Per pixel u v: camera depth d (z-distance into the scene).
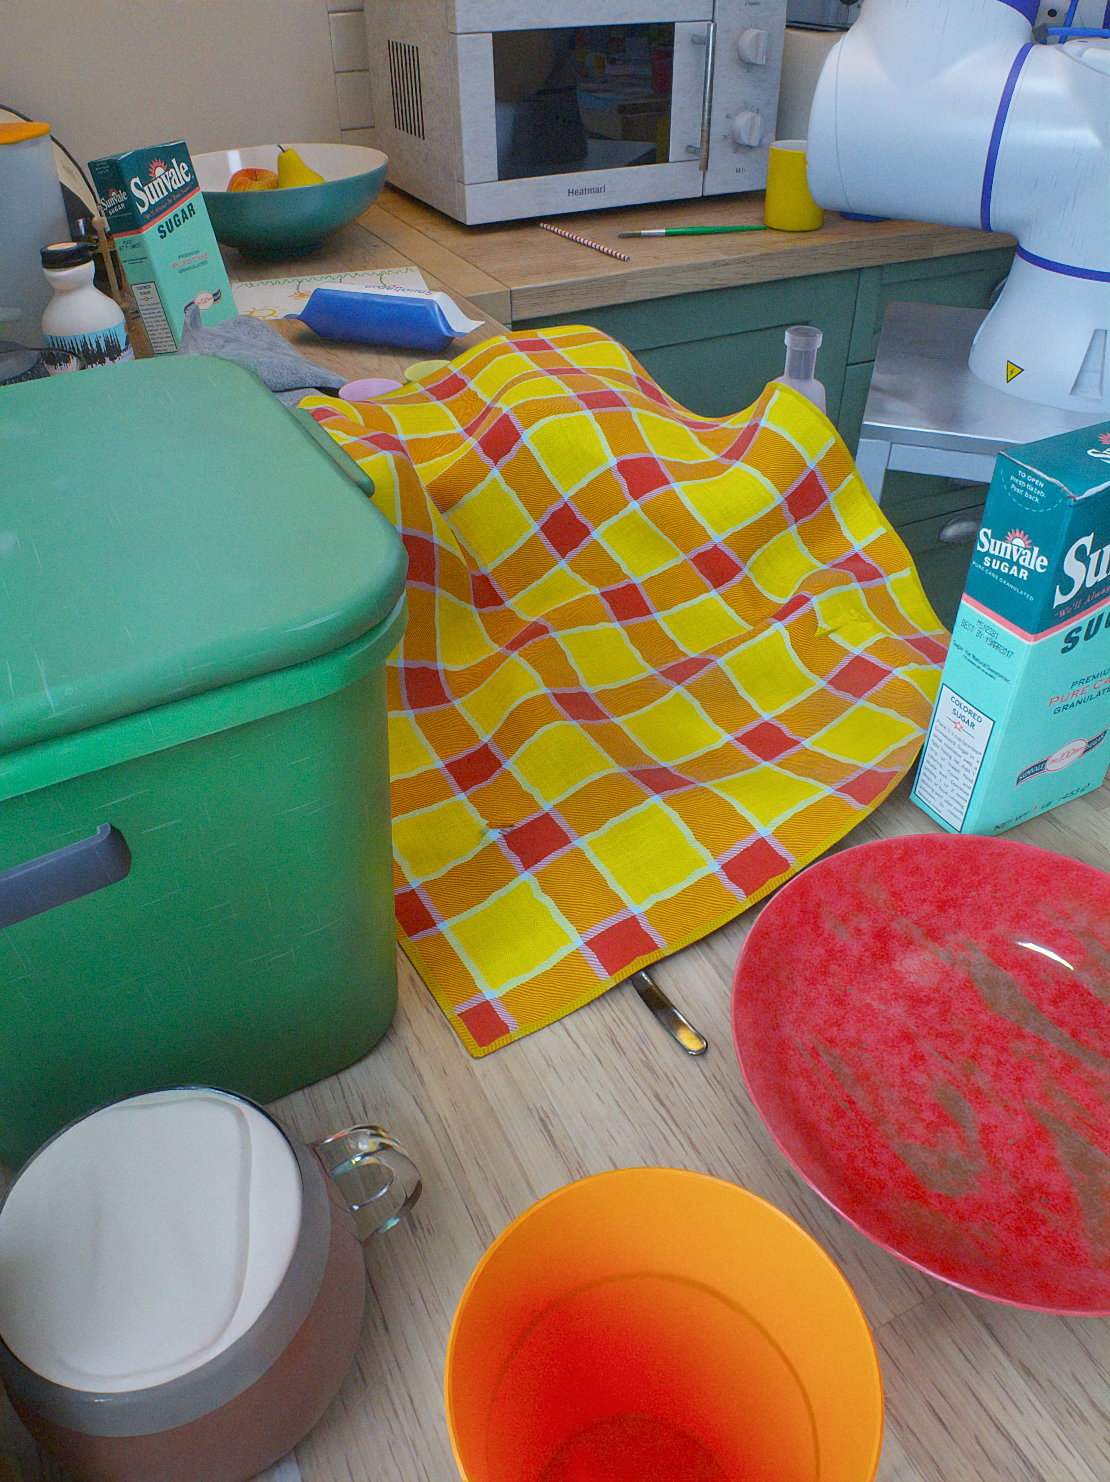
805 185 1.273
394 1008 0.396
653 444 0.601
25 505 0.301
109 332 0.929
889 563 0.613
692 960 0.422
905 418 0.923
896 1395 0.295
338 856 0.312
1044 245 0.905
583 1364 0.267
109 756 0.243
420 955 0.424
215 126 1.449
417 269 1.195
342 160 1.327
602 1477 0.279
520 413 0.610
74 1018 0.298
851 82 0.910
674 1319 0.257
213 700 0.249
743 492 0.569
